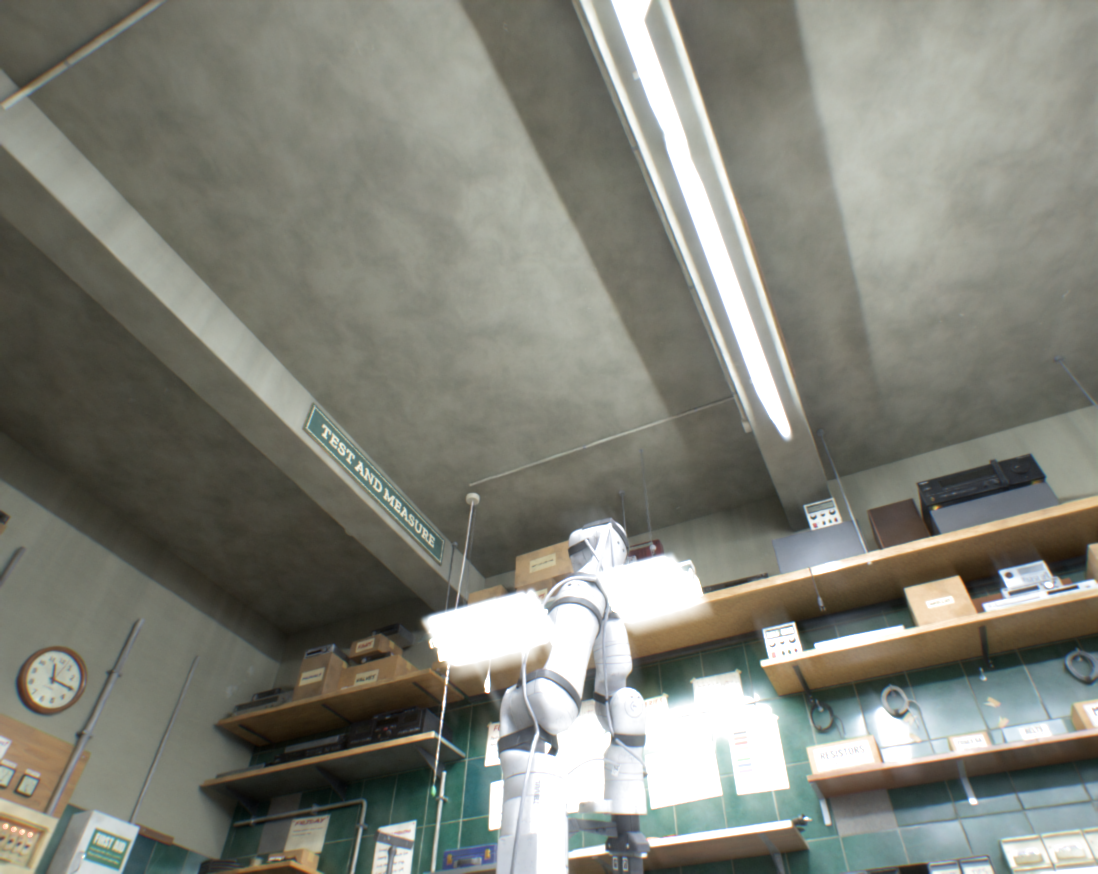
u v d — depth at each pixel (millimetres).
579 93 2297
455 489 3636
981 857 2219
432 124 2369
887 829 2509
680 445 3405
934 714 2678
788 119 2349
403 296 2836
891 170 2465
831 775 2515
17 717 3053
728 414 3264
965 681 2705
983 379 3109
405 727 3383
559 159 2447
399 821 3382
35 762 3046
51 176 2299
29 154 2250
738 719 2990
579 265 2733
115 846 3129
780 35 2175
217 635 4123
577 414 3270
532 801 961
